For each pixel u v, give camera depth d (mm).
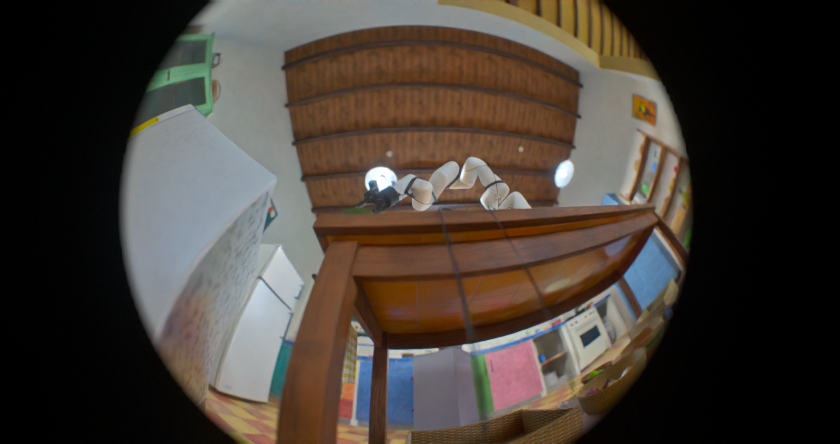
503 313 695
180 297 77
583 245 333
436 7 1107
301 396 117
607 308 1363
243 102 1275
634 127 841
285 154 2384
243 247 308
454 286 514
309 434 67
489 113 2398
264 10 486
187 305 92
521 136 2469
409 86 2130
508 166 2902
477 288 529
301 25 1090
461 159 2863
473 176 880
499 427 223
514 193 705
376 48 1852
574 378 726
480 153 2791
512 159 2821
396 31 1694
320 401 119
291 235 2577
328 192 3193
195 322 109
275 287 1309
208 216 163
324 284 292
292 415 85
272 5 477
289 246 2492
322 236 395
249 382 531
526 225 382
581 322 1319
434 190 822
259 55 1200
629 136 1012
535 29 1018
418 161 2893
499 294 570
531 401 768
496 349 1449
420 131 2512
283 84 1956
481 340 693
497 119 2443
